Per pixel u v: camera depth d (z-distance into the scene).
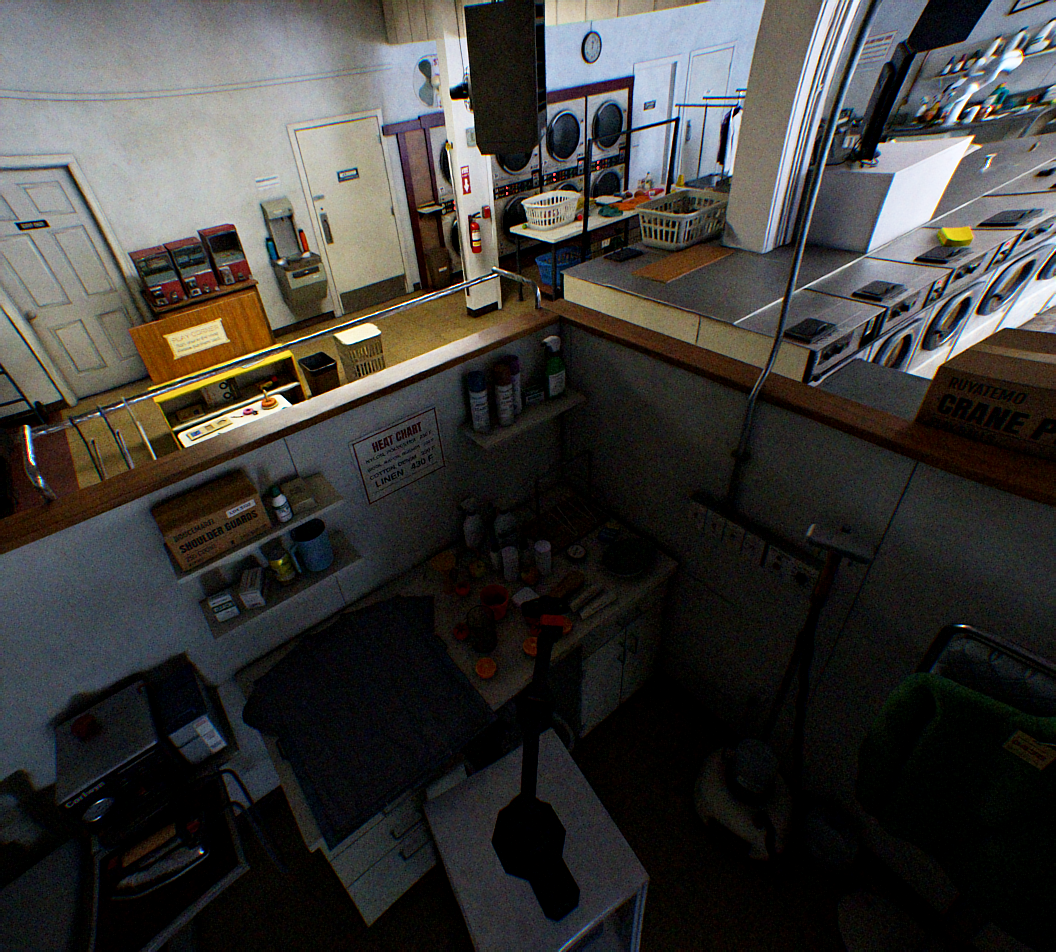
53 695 1.715
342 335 5.157
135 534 1.641
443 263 7.408
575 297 3.989
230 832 1.665
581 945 1.916
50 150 4.980
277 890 2.297
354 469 1.999
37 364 5.533
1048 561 1.320
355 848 1.804
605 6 3.956
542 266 6.599
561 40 7.296
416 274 7.513
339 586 2.206
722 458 1.910
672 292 3.472
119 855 1.534
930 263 3.454
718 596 2.220
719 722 2.568
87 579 1.617
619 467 2.375
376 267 7.128
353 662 2.054
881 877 2.185
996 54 7.643
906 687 1.372
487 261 6.453
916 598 1.572
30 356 5.477
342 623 2.196
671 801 2.402
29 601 1.555
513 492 2.594
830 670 1.923
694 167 9.784
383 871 1.981
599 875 1.593
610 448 2.370
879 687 1.796
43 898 1.614
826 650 1.900
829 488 1.639
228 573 1.883
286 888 2.298
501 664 2.005
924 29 3.931
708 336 3.238
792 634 1.992
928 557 1.497
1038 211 3.784
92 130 5.063
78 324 5.653
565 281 4.004
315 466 1.898
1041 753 1.215
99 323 5.751
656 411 2.064
